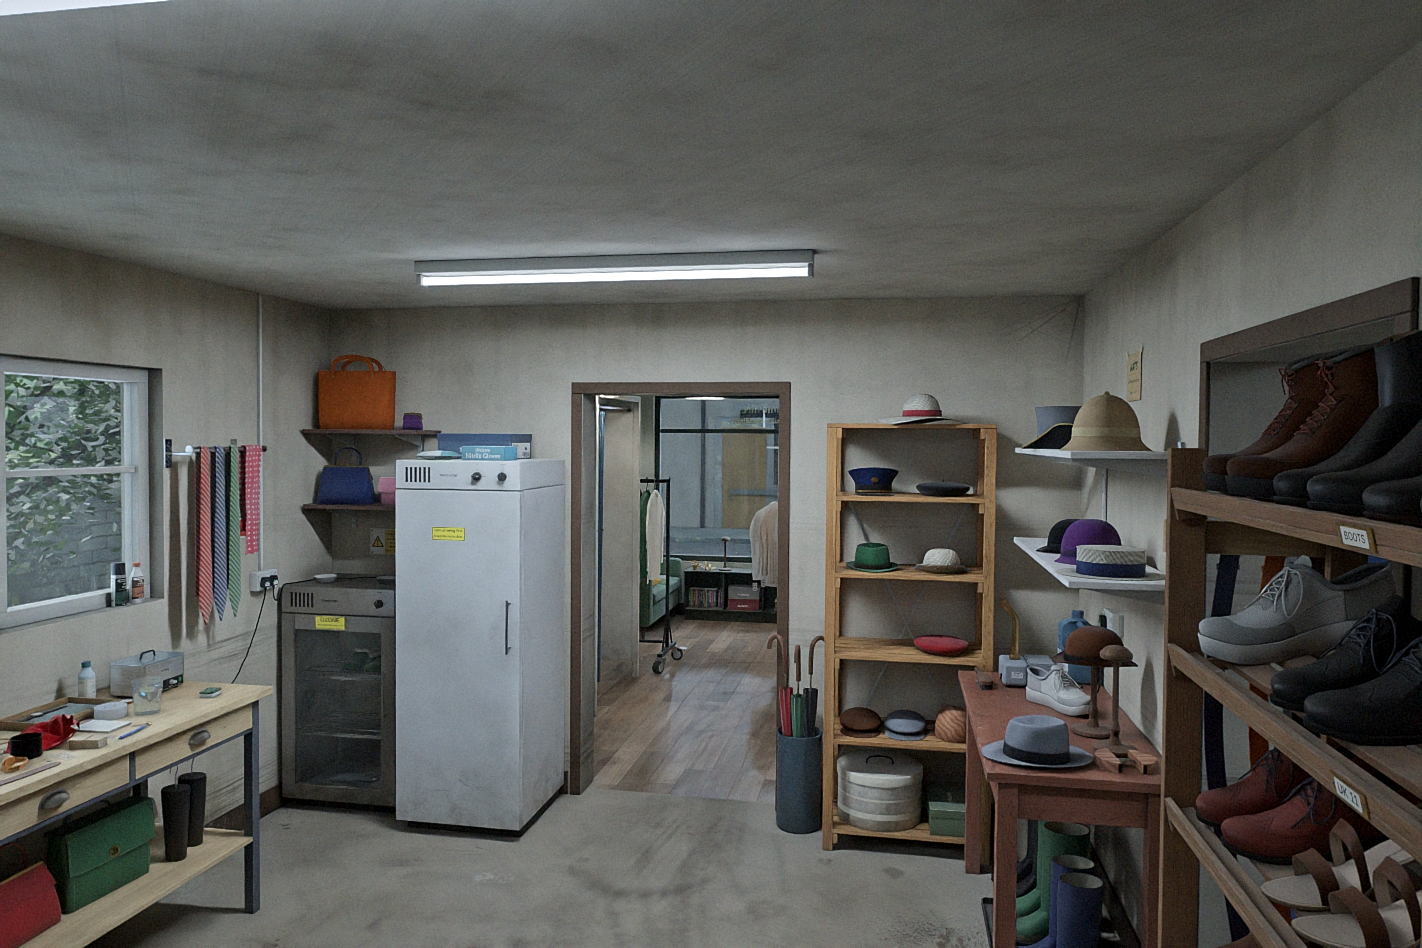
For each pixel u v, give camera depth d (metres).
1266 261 2.237
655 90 1.842
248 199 2.721
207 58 1.702
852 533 4.600
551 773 4.692
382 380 4.840
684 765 5.343
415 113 1.984
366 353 5.056
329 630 4.599
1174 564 1.696
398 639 4.374
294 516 4.798
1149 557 3.219
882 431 4.562
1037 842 3.766
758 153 2.245
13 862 3.279
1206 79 1.765
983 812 4.118
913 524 4.545
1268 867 1.441
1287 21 1.520
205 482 3.956
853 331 4.576
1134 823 2.834
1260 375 2.597
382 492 4.867
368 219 2.961
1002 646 4.483
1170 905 1.711
